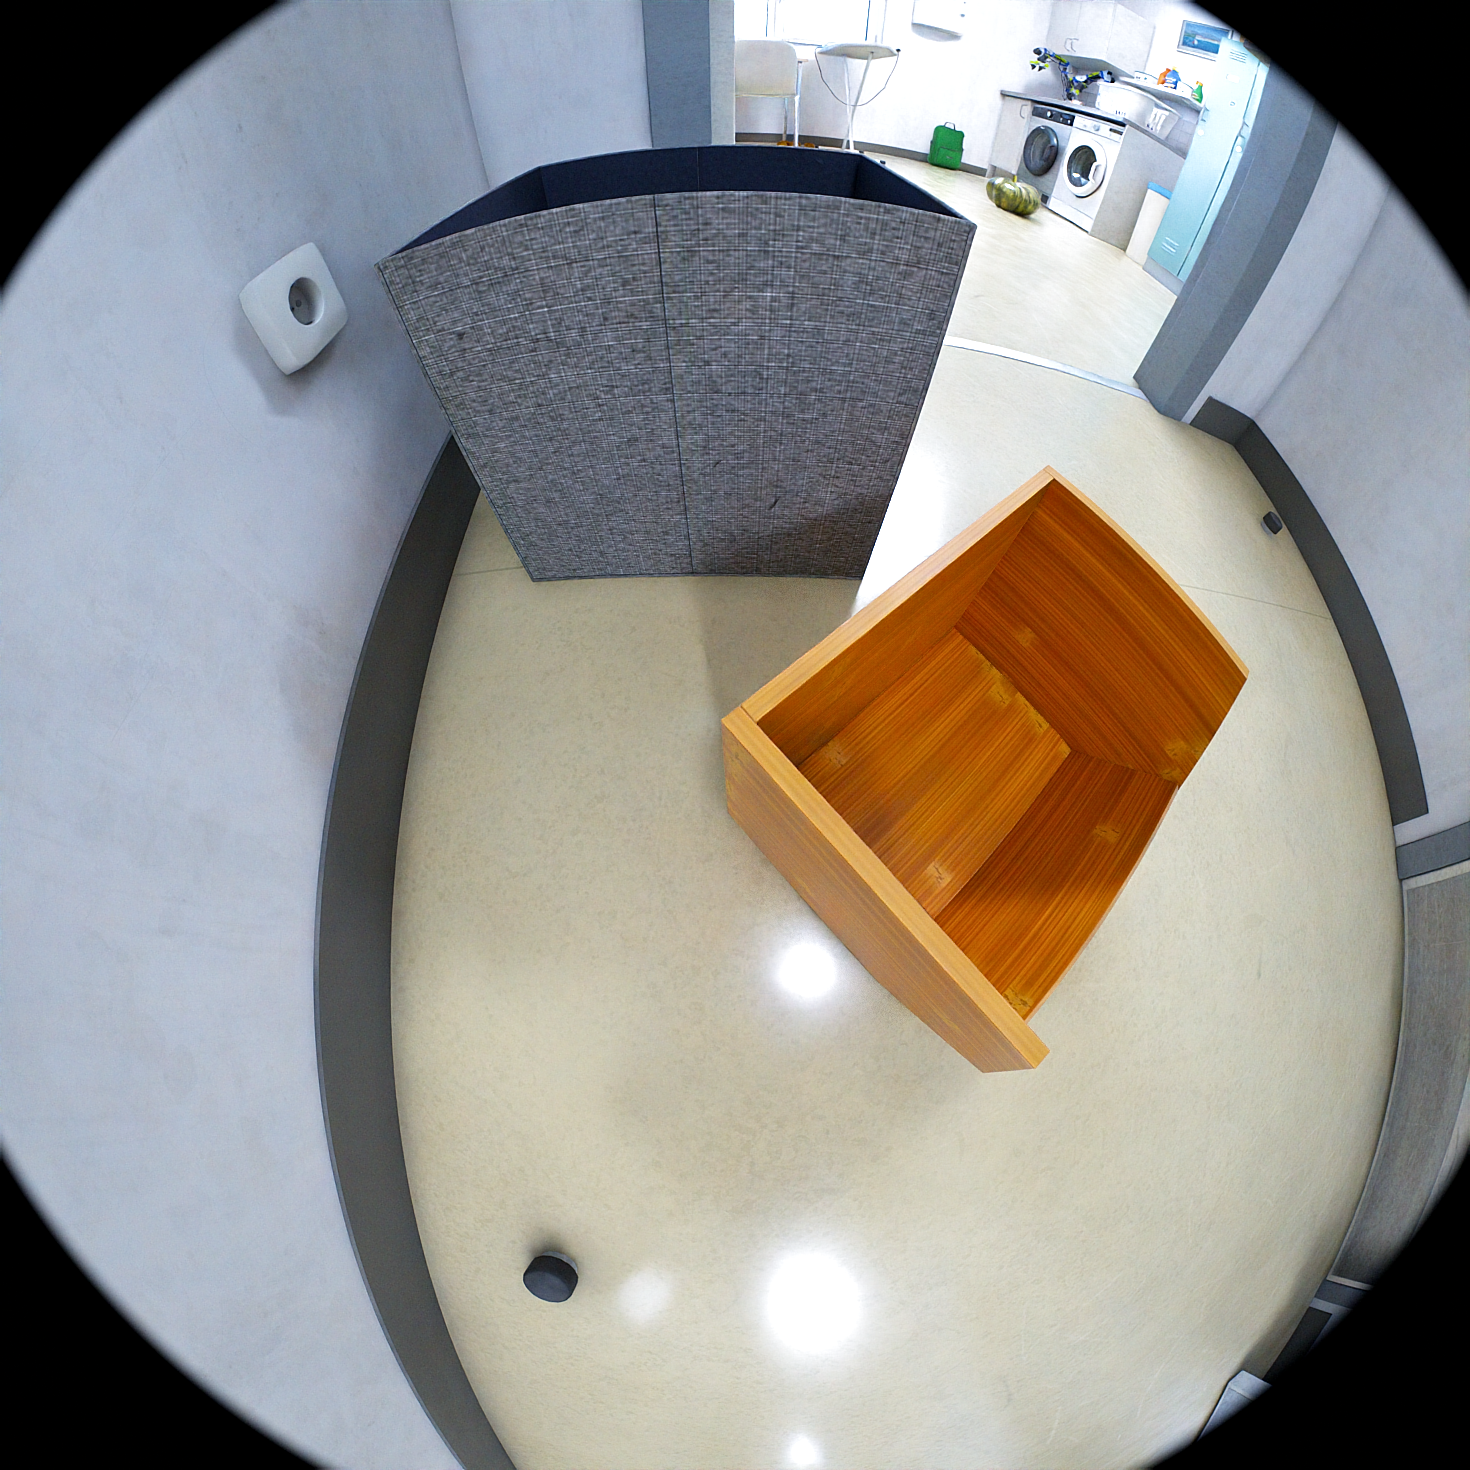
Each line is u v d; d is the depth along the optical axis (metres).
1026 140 1.456
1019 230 1.197
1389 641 0.347
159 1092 0.087
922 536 0.482
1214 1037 0.284
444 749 0.398
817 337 0.232
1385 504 0.294
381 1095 0.268
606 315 0.217
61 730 0.081
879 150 2.081
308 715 0.273
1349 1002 0.253
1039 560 0.305
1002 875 0.336
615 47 0.194
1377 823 0.341
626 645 0.433
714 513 0.379
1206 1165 0.225
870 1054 0.312
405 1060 0.299
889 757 0.385
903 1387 0.162
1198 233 0.859
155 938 0.123
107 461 0.084
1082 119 0.944
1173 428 0.630
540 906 0.353
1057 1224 0.234
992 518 0.235
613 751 0.398
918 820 0.367
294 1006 0.216
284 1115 0.170
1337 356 0.272
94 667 0.101
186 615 0.162
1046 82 1.039
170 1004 0.119
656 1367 0.187
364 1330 0.106
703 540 0.410
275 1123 0.159
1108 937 0.334
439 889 0.354
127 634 0.121
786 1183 0.274
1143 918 0.338
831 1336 0.205
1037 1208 0.245
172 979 0.127
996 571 0.346
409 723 0.397
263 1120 0.151
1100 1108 0.277
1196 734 0.259
